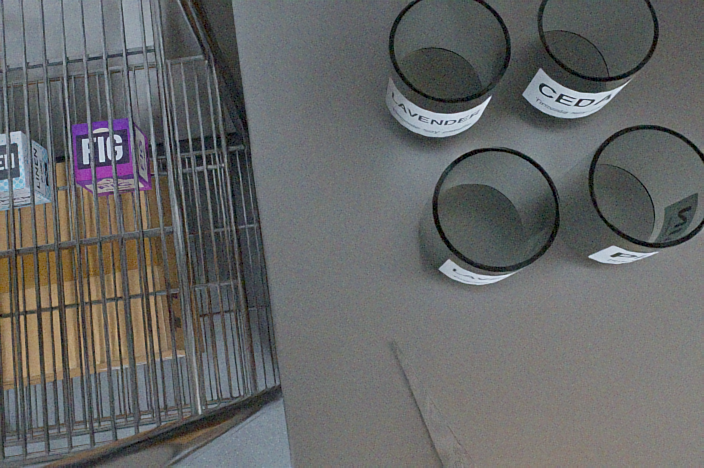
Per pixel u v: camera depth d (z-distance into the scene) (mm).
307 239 430
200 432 362
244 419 519
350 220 433
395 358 416
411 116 408
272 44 458
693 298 424
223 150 736
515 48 458
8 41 853
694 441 407
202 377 686
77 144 670
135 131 690
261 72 454
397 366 415
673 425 409
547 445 406
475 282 401
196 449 347
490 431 407
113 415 408
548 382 413
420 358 416
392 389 412
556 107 420
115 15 832
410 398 411
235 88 843
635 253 376
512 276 426
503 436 407
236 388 1286
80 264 427
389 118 447
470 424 408
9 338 791
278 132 445
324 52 457
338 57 456
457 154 443
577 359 416
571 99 403
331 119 447
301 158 441
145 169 710
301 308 422
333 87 452
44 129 1139
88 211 822
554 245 431
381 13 463
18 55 890
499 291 424
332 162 441
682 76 455
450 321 420
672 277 427
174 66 987
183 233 434
